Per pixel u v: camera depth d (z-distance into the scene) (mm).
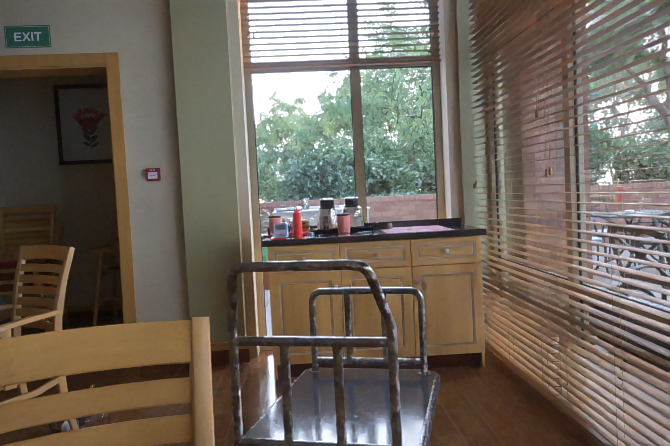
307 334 3717
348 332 2855
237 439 1970
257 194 4444
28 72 4233
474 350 3775
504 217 4298
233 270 1834
